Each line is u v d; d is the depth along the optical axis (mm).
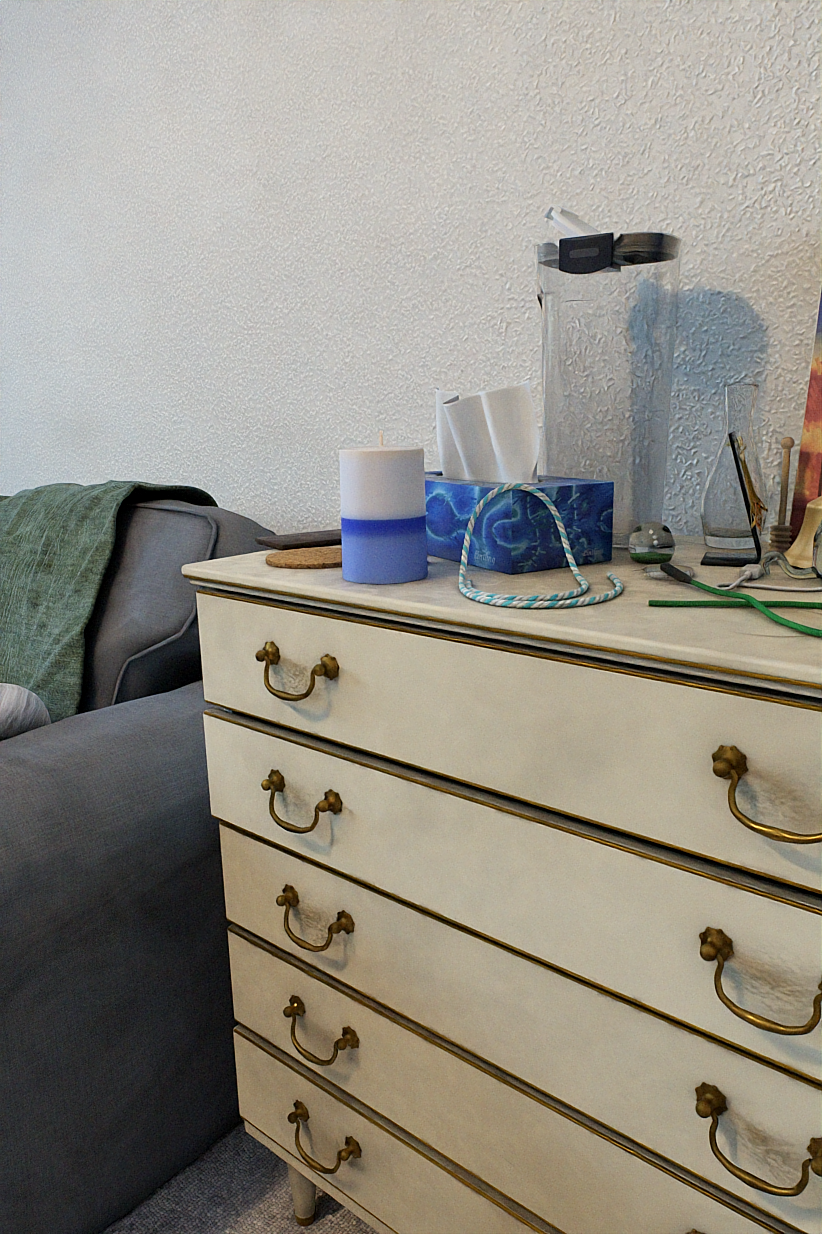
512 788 685
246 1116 1035
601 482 843
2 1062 958
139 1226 1095
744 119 921
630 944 638
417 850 760
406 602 712
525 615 656
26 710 1104
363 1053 876
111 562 1288
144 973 1083
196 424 1594
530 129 1076
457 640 692
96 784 978
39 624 1298
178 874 1074
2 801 913
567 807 655
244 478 1537
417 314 1236
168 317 1588
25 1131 987
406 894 779
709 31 927
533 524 810
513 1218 779
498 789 694
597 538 853
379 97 1208
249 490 1535
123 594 1244
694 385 1007
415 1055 826
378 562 776
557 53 1036
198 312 1533
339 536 1015
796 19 874
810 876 547
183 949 1123
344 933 860
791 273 920
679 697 581
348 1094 904
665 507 1057
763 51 898
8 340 1961
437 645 706
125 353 1691
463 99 1127
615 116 1007
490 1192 799
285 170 1343
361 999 866
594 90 1017
